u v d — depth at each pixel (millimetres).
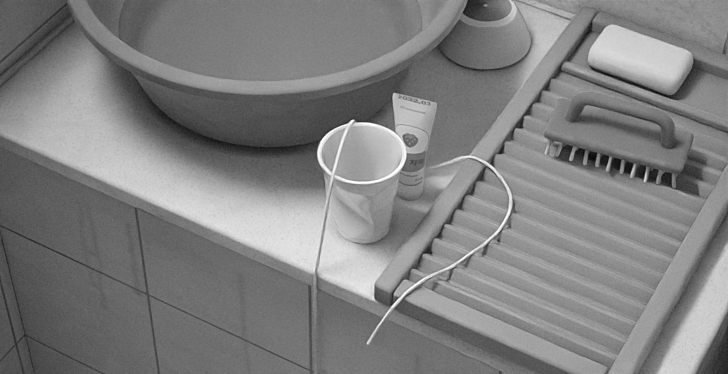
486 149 1439
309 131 1437
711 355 1509
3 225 1627
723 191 1407
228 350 1559
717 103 1513
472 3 1564
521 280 1334
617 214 1400
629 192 1413
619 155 1408
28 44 1553
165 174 1442
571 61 1553
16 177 1546
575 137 1417
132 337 1646
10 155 1523
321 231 1394
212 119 1417
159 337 1615
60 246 1594
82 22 1384
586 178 1427
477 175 1418
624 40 1532
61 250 1599
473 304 1317
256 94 1323
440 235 1377
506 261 1355
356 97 1409
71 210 1534
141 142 1472
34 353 1797
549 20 1617
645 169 1439
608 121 1433
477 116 1509
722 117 1498
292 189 1432
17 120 1490
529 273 1348
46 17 1564
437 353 1371
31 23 1544
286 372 1529
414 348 1385
